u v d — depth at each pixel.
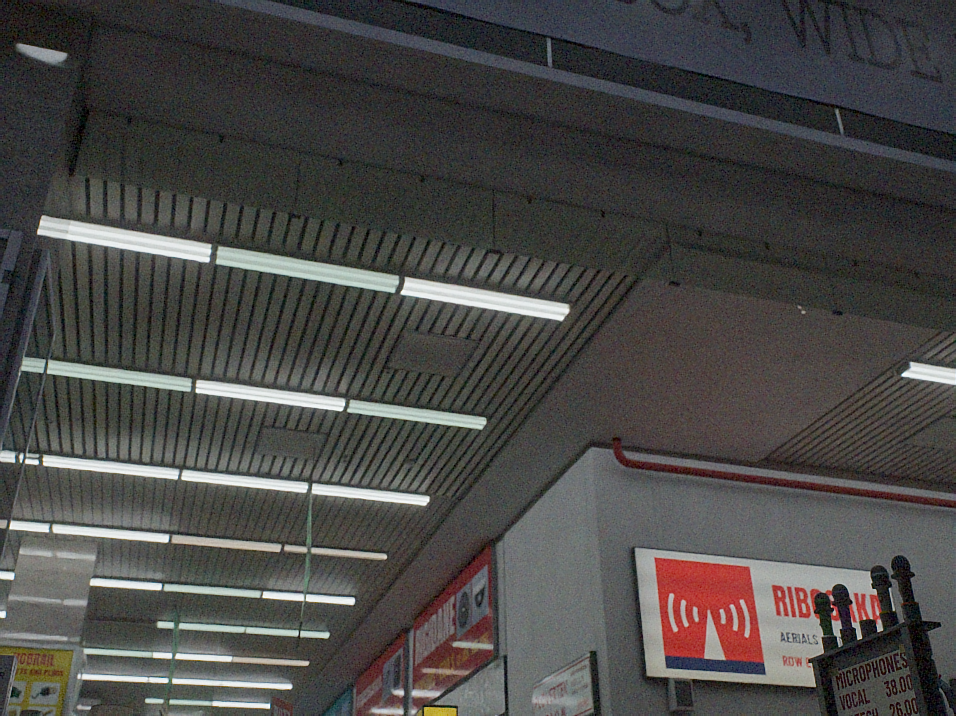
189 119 5.481
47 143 4.766
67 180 5.167
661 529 8.853
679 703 7.993
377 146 5.683
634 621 8.342
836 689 2.735
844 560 9.299
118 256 6.586
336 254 6.590
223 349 7.655
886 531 9.614
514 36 5.717
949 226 6.646
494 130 5.788
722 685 8.309
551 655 9.252
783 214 6.292
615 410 8.522
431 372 7.978
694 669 8.234
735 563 8.847
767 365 7.861
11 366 4.246
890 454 9.522
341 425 8.835
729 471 9.387
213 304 7.103
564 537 9.356
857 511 9.623
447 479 9.928
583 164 5.906
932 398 8.528
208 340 7.536
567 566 9.186
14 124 4.760
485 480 9.832
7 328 4.265
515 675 10.086
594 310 7.224
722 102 5.999
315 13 5.305
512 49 5.652
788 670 8.497
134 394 8.282
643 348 7.608
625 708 7.954
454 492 10.307
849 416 8.781
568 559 9.187
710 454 9.341
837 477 9.750
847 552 9.354
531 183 5.980
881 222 6.467
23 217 4.540
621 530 8.723
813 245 6.559
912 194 6.586
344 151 5.717
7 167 4.638
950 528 9.876
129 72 5.223
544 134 5.898
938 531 9.811
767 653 8.513
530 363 7.957
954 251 6.650
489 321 7.340
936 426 8.942
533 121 5.922
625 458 8.907
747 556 8.993
